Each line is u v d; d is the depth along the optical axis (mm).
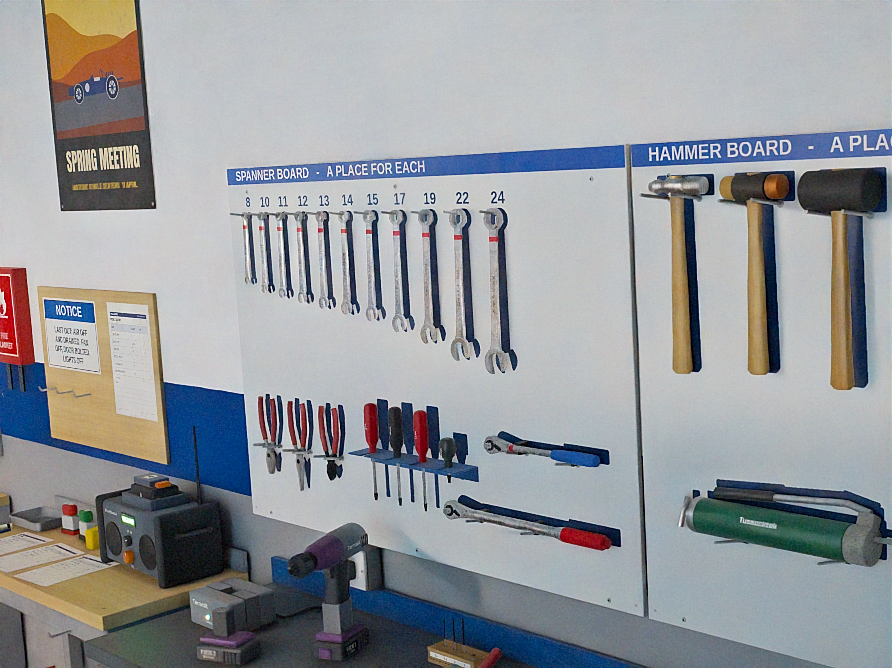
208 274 3165
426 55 2521
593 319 2261
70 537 3590
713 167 2043
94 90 3435
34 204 3768
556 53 2285
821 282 1933
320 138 2787
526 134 2361
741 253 2027
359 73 2669
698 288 2094
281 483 3001
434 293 2544
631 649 2339
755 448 2055
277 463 3002
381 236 2636
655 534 2223
